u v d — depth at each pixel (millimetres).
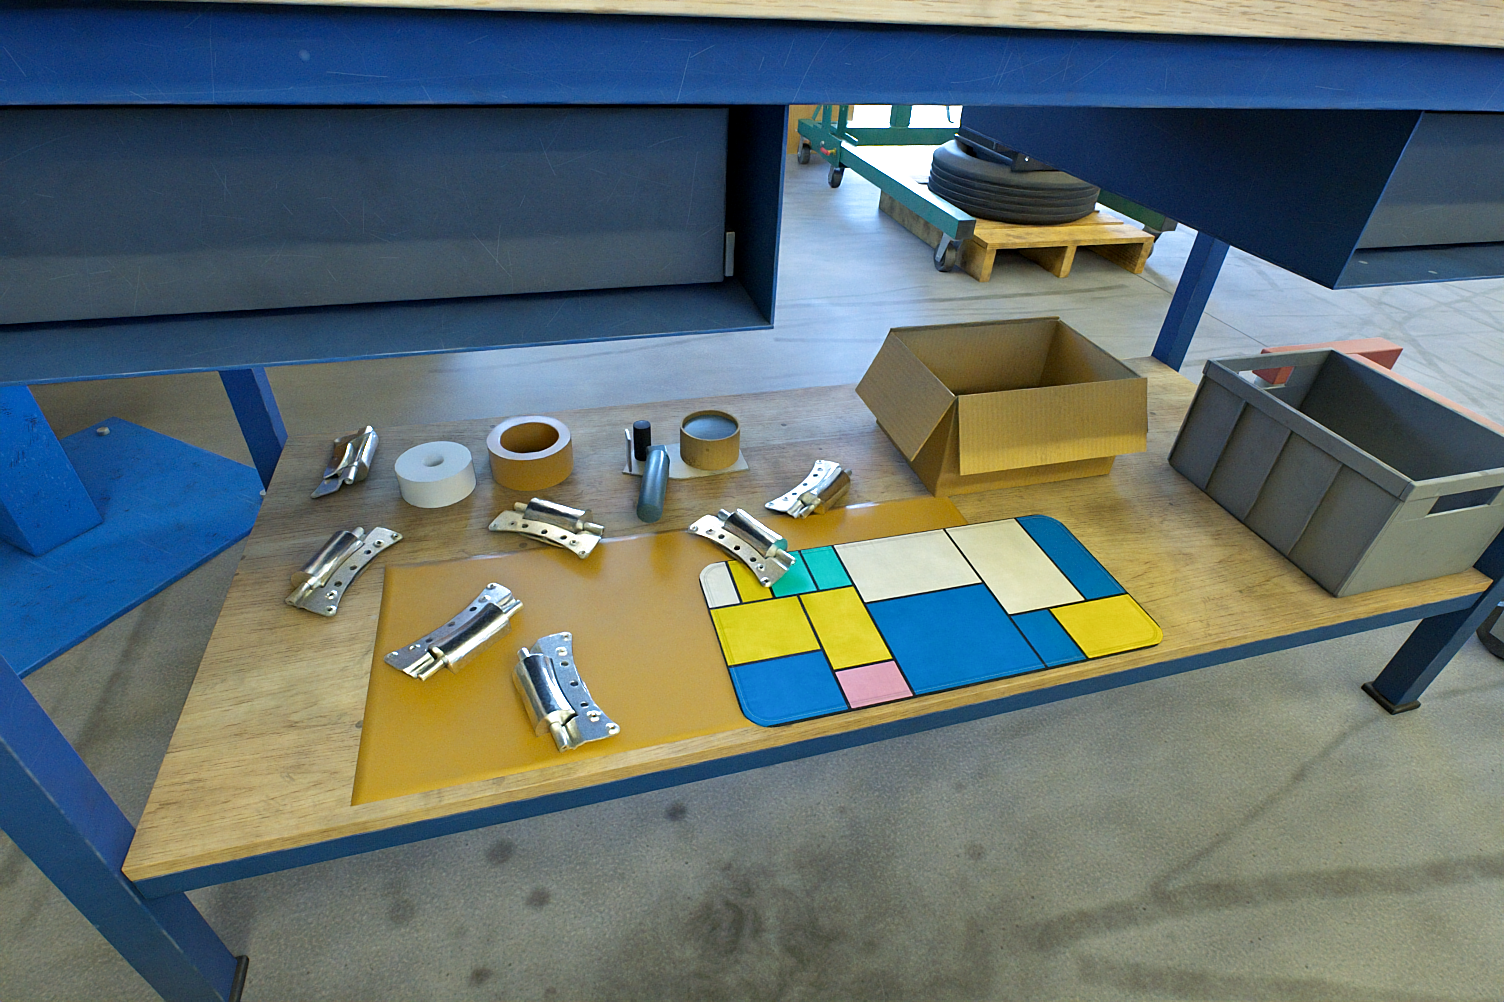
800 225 2787
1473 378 2012
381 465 1021
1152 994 768
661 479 959
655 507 914
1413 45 467
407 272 456
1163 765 990
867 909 824
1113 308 2285
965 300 2274
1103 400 989
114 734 949
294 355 417
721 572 880
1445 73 485
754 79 376
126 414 1545
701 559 900
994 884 853
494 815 662
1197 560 944
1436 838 924
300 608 804
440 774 655
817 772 959
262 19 312
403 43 329
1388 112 543
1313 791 969
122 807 872
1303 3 400
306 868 828
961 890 846
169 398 1603
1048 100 424
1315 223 603
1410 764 1010
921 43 388
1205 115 688
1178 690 1095
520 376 1756
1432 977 793
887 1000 753
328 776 648
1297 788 972
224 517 1280
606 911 808
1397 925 836
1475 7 429
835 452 1103
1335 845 910
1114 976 780
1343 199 580
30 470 1139
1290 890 863
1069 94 425
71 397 1587
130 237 407
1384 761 1012
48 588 1127
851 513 987
